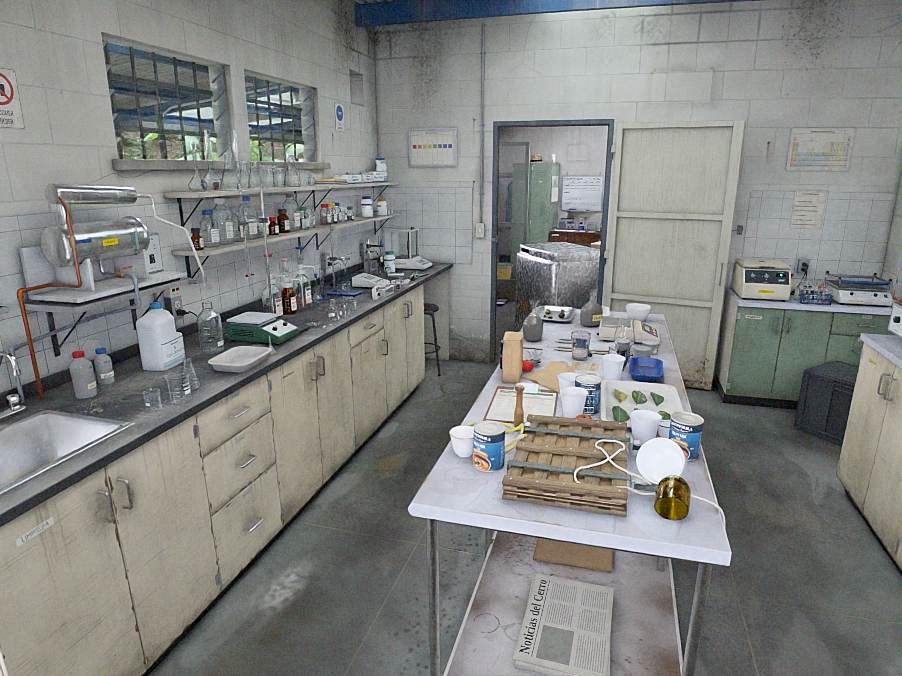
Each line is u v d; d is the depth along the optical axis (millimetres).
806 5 3873
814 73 3969
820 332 3942
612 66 4315
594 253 5317
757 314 4026
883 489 2551
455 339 5275
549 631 1776
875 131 3960
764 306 3980
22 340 2053
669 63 4204
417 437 3781
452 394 4507
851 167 4060
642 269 4567
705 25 4074
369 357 3500
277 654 2066
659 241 4456
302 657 2054
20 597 1433
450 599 2341
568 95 4455
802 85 4009
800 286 4056
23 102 1989
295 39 3620
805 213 4215
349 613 2265
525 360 2337
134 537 1795
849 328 3884
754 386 4163
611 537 1287
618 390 2116
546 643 1729
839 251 4221
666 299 4516
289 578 2462
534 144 8809
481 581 2038
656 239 4462
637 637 1783
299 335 2864
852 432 2930
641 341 2687
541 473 1466
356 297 3721
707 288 4385
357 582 2440
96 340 2364
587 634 1762
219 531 2211
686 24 4106
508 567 2112
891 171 3997
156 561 1895
